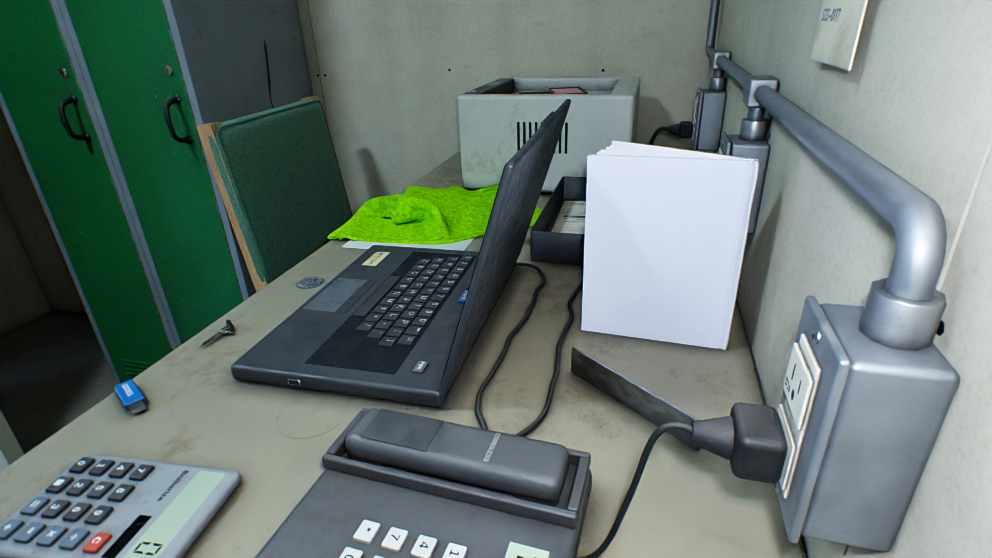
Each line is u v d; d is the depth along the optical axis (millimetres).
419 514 374
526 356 595
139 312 1540
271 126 1211
